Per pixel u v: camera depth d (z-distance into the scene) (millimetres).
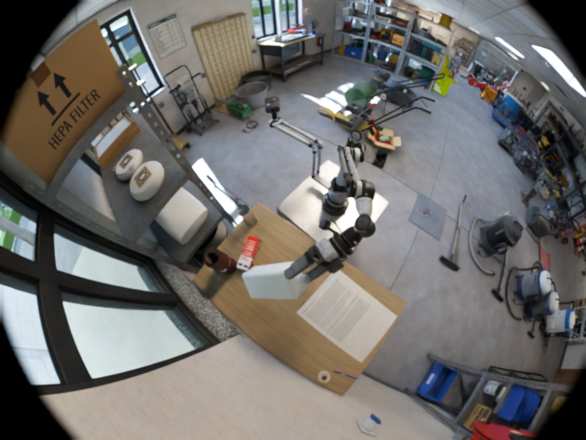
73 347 115
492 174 2327
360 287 866
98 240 480
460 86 4029
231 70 2611
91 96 188
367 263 1800
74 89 127
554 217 1473
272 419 299
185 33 1423
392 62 3808
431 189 2145
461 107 3251
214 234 1122
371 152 2372
